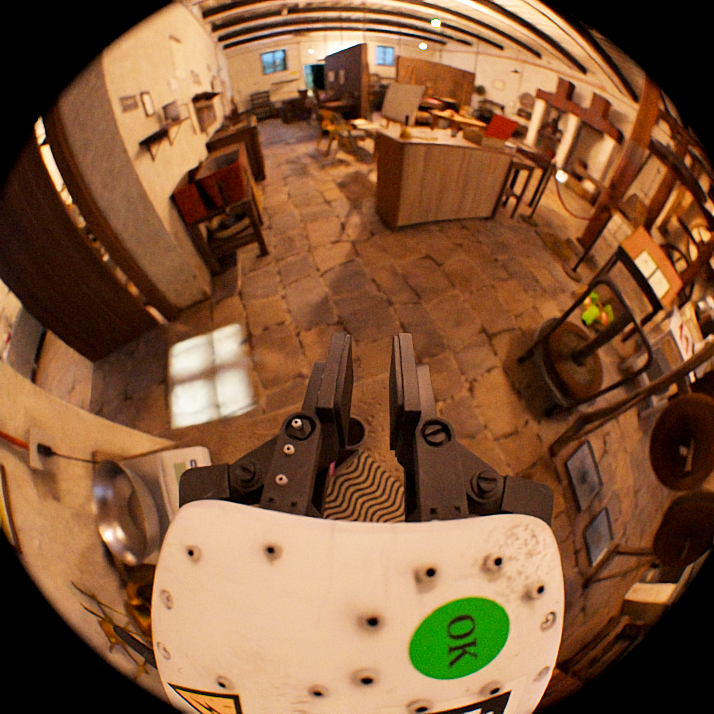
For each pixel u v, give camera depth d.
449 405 1.313
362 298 1.640
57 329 0.860
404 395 0.074
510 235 2.072
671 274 0.804
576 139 2.542
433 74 3.066
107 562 0.170
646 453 0.994
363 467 0.452
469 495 0.056
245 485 0.058
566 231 2.295
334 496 0.425
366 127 2.648
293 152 3.196
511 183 2.040
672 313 0.851
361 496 0.426
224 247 1.625
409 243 1.909
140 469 0.337
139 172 0.649
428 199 1.728
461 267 1.796
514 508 0.052
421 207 1.789
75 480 0.218
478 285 1.714
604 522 0.835
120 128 0.337
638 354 1.130
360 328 1.534
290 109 4.394
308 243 1.920
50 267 0.521
